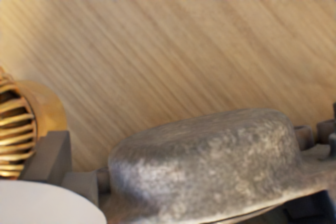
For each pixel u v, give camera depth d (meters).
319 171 0.308
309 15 0.363
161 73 0.363
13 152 0.227
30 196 0.125
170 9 0.359
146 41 0.360
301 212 0.350
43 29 0.356
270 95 0.367
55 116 0.261
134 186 0.298
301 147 0.354
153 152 0.293
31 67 0.358
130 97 0.363
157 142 0.299
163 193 0.291
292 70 0.366
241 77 0.365
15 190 0.127
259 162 0.293
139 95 0.363
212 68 0.364
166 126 0.338
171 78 0.363
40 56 0.358
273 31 0.363
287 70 0.366
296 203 0.348
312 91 0.368
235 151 0.289
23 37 0.356
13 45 0.357
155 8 0.358
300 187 0.297
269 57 0.365
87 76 0.361
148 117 0.365
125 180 0.301
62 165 0.189
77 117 0.363
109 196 0.341
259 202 0.291
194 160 0.287
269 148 0.297
